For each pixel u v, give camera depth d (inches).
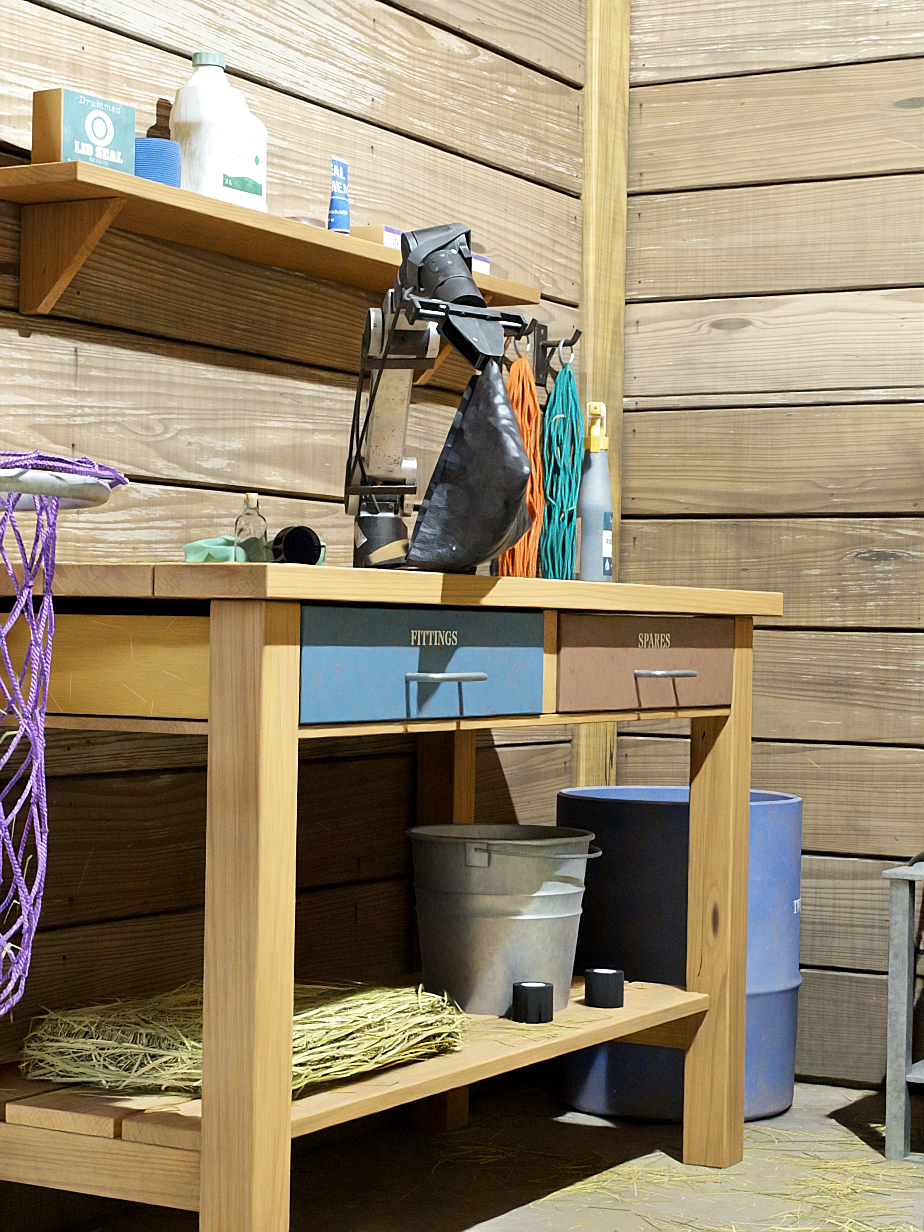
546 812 168.47
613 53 173.42
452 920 133.29
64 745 122.74
